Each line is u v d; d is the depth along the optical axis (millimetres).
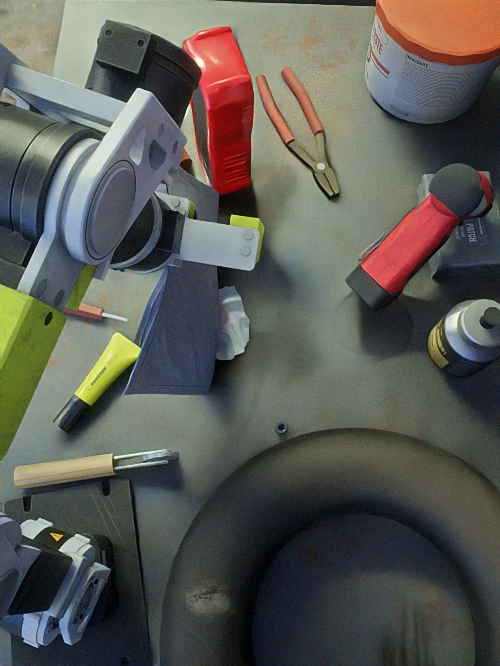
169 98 308
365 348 674
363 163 753
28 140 225
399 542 608
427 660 574
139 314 684
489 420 649
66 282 254
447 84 698
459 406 654
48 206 224
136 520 612
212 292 602
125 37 288
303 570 598
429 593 593
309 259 709
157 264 400
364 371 666
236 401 653
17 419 249
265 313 687
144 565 598
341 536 609
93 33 815
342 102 783
